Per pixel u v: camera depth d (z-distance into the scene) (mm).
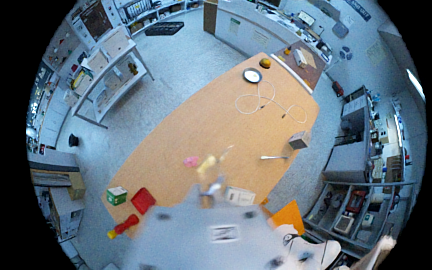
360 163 821
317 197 1428
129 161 452
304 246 266
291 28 901
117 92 1106
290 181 1432
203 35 1862
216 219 58
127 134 1267
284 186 1406
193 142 521
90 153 1054
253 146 554
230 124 563
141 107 1378
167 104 1440
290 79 699
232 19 1263
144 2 1052
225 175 508
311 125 638
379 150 741
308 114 653
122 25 1038
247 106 596
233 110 581
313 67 782
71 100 416
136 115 1343
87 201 801
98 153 1101
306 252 235
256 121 585
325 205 1282
